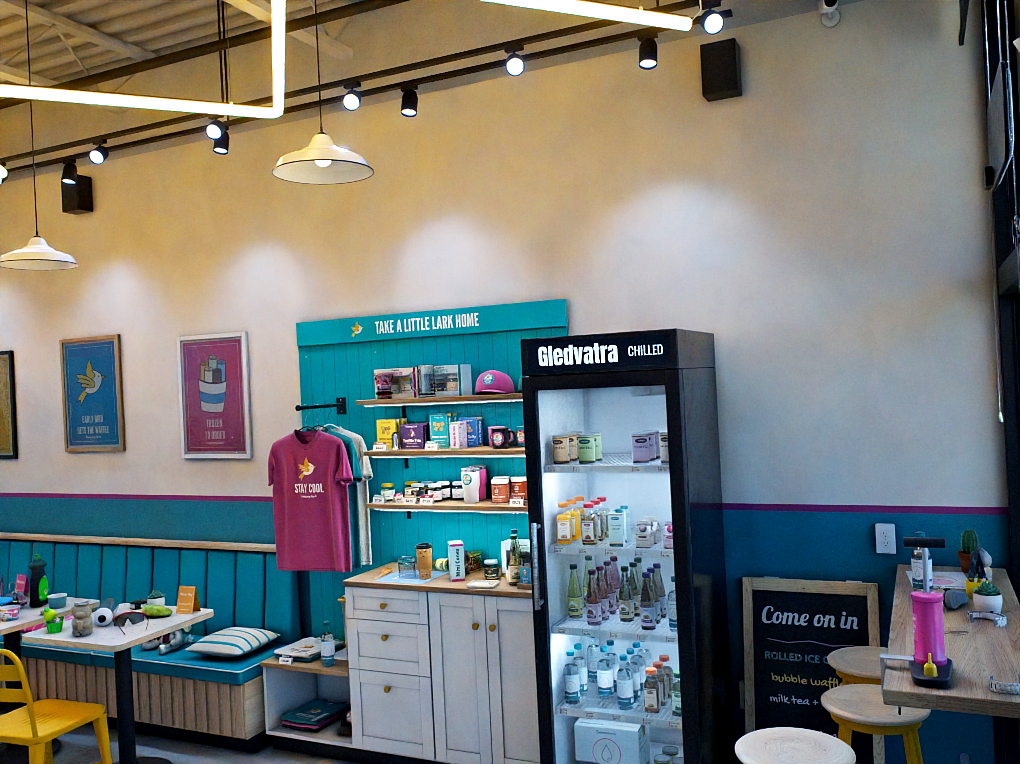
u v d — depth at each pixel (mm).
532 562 3537
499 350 4318
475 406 4379
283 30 2918
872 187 3614
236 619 4934
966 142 3467
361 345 4662
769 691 3718
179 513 5270
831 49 3672
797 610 3714
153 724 4744
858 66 3629
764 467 3817
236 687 4412
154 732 4742
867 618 3595
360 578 4247
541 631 3525
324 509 4406
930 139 3520
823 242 3699
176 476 5276
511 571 3922
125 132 4722
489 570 4058
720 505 3820
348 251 4721
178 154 5226
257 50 4960
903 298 3572
